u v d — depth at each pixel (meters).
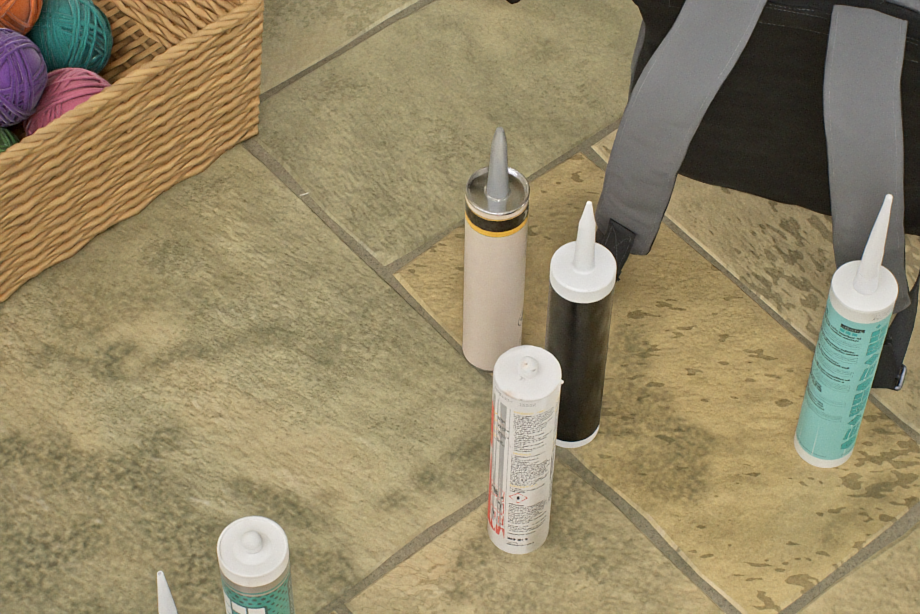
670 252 1.945
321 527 1.769
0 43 1.880
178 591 1.732
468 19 2.115
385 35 2.101
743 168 1.922
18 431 1.821
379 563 1.750
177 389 1.849
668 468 1.807
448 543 1.761
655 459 1.812
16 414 1.831
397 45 2.093
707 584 1.744
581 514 1.779
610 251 1.823
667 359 1.874
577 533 1.768
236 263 1.931
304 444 1.817
